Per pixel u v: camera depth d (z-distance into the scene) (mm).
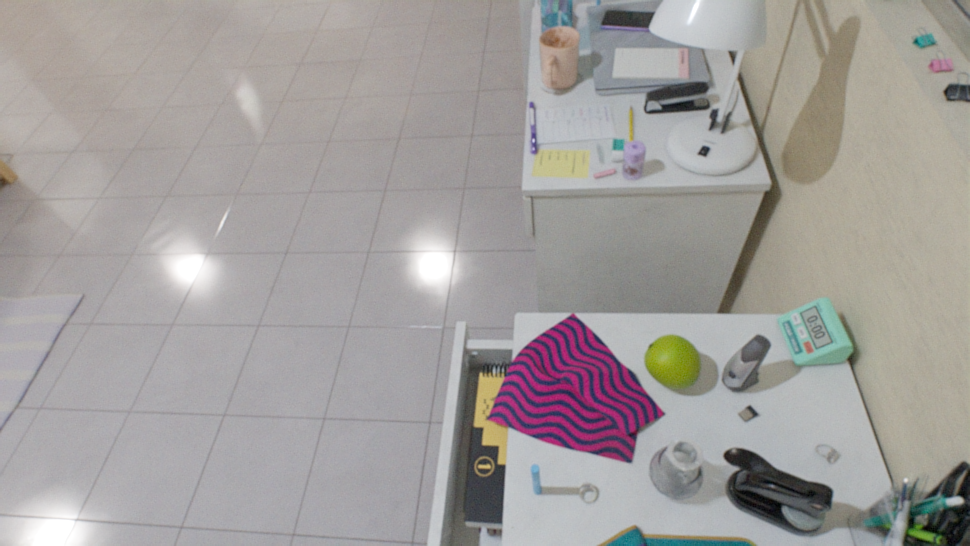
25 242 2234
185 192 2307
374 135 2391
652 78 1113
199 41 3096
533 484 647
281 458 1549
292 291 1913
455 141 2302
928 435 586
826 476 648
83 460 1617
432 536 681
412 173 2212
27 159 2590
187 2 3422
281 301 1892
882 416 670
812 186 854
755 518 630
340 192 2194
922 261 595
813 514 587
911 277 614
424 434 1543
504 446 745
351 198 2165
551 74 1097
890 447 653
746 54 1156
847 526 614
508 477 690
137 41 3184
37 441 1673
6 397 1771
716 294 1195
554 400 739
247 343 1802
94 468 1597
